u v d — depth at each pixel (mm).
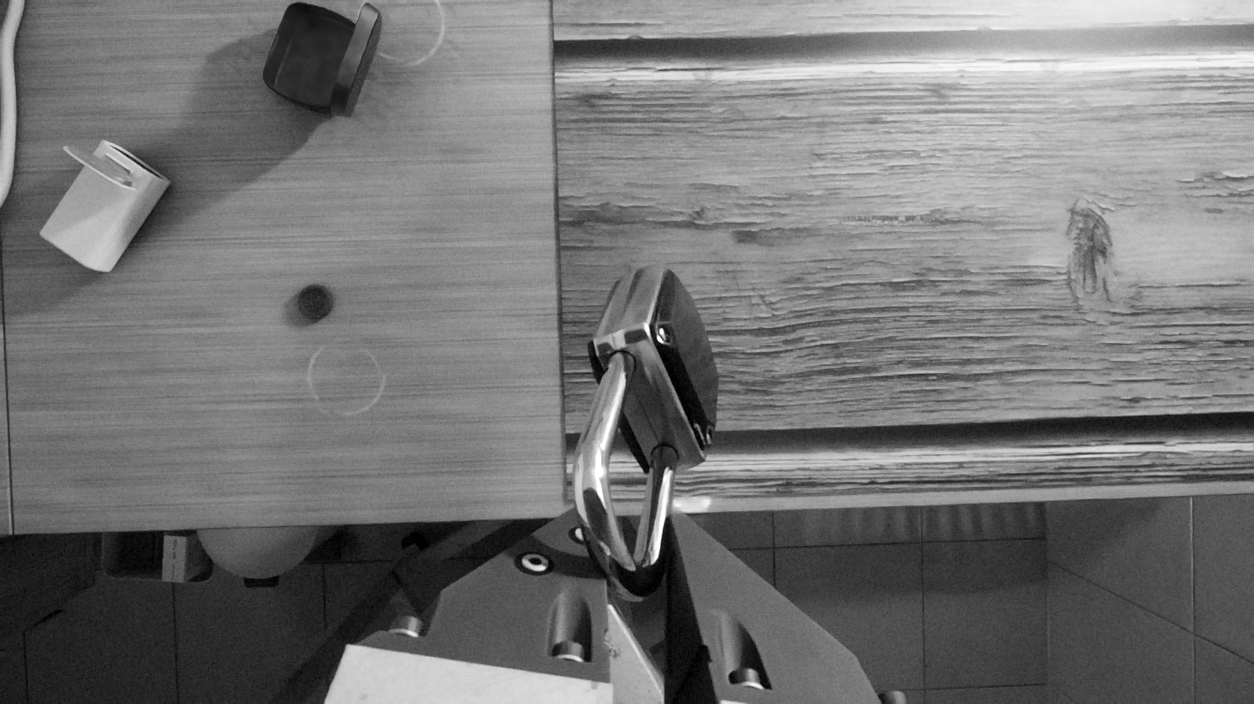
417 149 401
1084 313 407
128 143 398
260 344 401
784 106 403
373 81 400
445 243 402
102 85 398
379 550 1304
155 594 1298
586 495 135
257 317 401
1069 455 408
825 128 403
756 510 408
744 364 405
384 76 400
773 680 115
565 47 400
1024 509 1322
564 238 402
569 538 146
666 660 144
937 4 403
